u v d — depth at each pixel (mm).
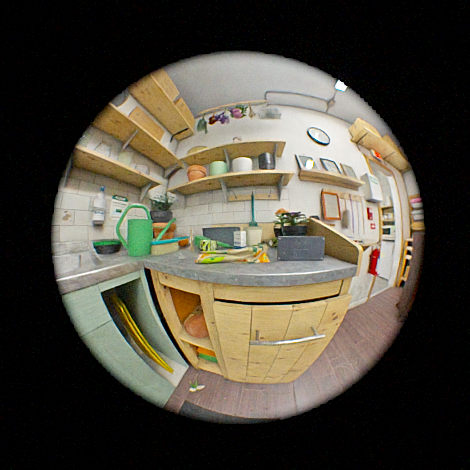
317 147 629
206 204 861
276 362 189
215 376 281
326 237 285
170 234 597
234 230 598
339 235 217
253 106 699
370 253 563
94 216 230
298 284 173
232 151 683
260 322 192
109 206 355
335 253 234
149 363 192
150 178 532
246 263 257
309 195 702
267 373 199
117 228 224
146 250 325
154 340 289
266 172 566
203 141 849
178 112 474
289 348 180
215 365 328
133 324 190
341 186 617
